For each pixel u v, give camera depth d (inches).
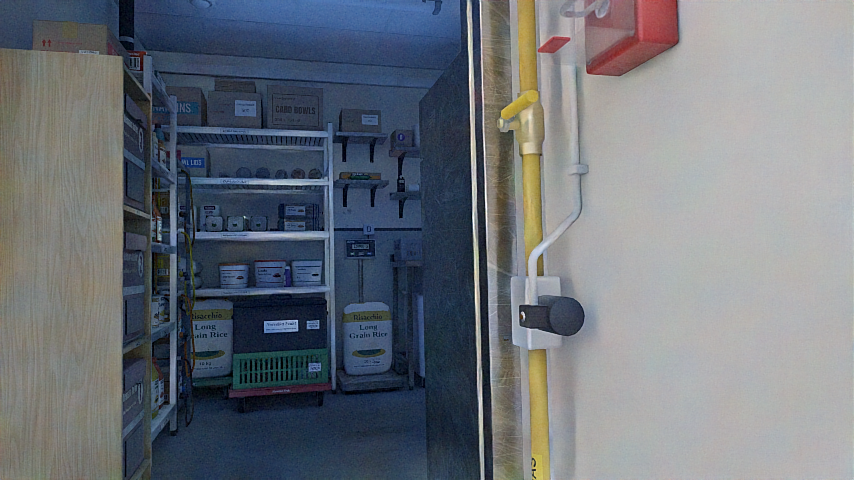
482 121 35.14
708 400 22.09
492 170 34.96
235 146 164.89
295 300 136.78
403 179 170.65
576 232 31.89
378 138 169.34
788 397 18.58
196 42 157.71
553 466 35.03
